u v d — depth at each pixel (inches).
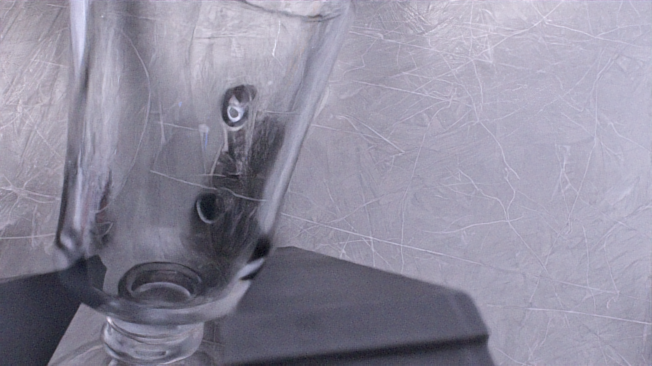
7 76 7.45
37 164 7.15
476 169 7.46
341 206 7.22
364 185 7.31
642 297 7.12
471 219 7.27
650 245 7.31
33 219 6.95
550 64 7.96
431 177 7.40
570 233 7.29
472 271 7.09
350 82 7.70
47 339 4.12
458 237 7.20
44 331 4.08
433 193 7.34
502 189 7.41
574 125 7.72
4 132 7.24
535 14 8.17
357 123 7.55
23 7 7.73
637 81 7.96
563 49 8.03
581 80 7.91
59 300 4.38
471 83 7.80
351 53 7.83
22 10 7.72
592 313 7.03
